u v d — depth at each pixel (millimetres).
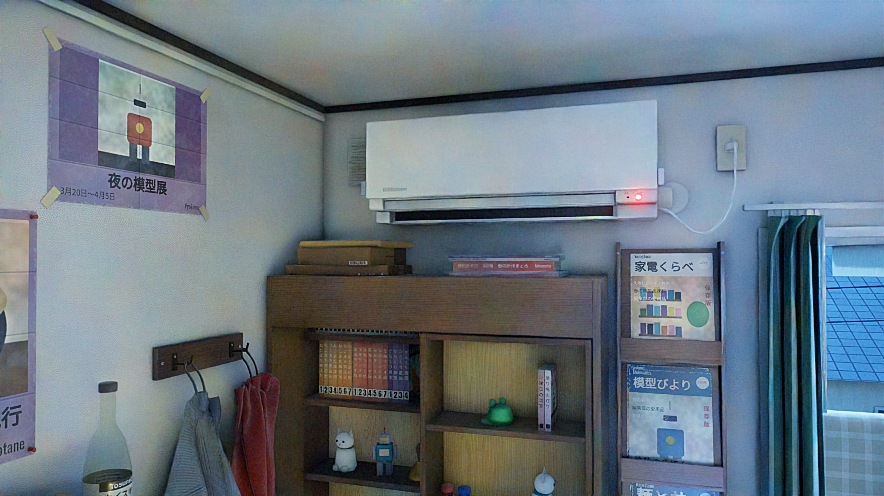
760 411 1620
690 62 1587
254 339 1676
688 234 1690
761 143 1637
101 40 1208
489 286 1515
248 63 1588
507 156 1616
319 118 1999
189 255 1439
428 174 1685
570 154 1565
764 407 1616
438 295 1556
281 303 1699
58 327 1115
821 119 1593
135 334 1284
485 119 1637
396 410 1772
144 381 1306
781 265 1562
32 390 1064
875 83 1557
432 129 1683
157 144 1344
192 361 1355
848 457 2757
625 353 1639
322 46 1462
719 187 1667
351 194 2014
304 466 1864
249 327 1656
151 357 1325
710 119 1677
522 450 1641
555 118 1578
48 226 1098
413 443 1917
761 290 1623
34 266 1070
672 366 1687
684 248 1692
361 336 1810
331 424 2008
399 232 1959
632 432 1677
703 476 1577
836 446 2774
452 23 1321
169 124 1379
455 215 1765
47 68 1098
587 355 1446
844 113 1577
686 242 1691
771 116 1630
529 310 1483
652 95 1725
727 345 1654
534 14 1273
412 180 1699
